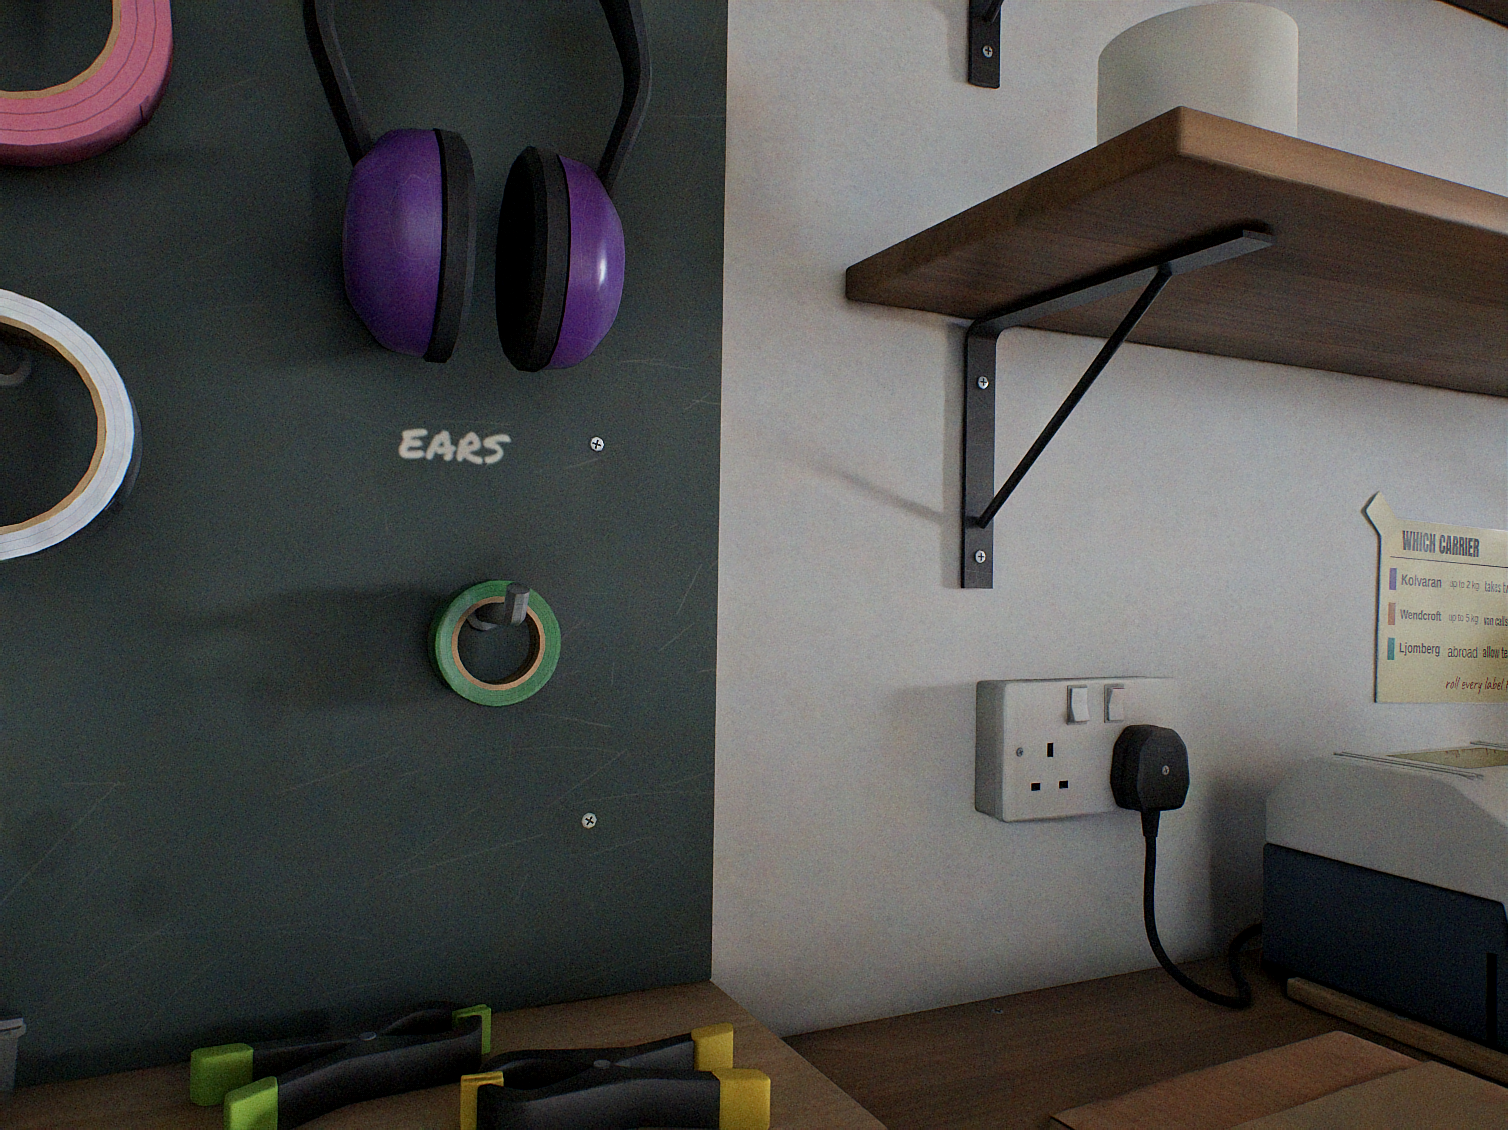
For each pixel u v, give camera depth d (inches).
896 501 26.28
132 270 18.27
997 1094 21.28
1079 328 27.90
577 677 21.56
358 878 19.76
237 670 18.92
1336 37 33.35
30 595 17.61
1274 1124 15.78
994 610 27.54
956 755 27.00
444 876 20.42
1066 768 27.00
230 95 18.94
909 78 26.53
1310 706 32.64
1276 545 32.05
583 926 21.58
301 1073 16.60
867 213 25.98
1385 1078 17.35
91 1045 17.94
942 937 26.78
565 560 21.47
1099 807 27.46
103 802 18.03
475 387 20.73
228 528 18.87
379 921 19.91
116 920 18.10
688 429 22.64
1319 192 18.15
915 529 26.52
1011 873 27.71
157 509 18.40
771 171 24.87
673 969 22.41
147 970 18.29
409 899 20.14
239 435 18.96
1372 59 34.08
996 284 23.97
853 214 25.81
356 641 19.77
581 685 21.60
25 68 17.64
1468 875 23.35
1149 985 27.27
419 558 20.26
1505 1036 22.62
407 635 20.16
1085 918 28.77
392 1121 16.67
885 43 26.24
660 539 22.35
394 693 20.05
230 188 18.93
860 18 25.93
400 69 20.18
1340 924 25.96
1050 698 26.79
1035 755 26.58
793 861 24.99
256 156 19.11
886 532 26.15
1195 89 21.48
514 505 21.04
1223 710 31.05
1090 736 27.34
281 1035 19.18
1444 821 23.82
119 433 16.13
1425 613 34.93
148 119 17.65
